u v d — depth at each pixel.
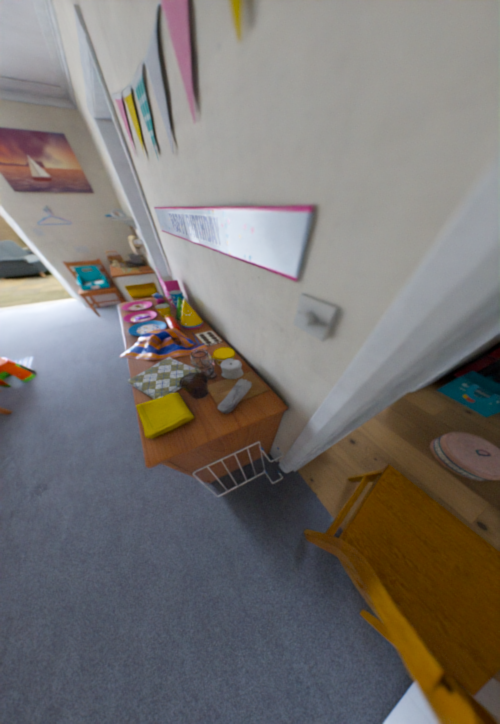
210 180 0.443
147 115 0.557
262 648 0.661
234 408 0.589
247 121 0.288
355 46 0.164
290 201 0.287
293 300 0.381
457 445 1.105
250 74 0.253
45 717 0.574
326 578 0.785
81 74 1.066
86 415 1.438
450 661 0.435
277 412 0.578
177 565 0.819
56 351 2.121
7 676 0.626
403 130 0.162
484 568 0.544
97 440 1.278
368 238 0.220
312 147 0.228
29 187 2.003
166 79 0.415
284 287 0.387
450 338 0.196
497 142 0.129
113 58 0.603
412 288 0.192
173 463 0.556
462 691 0.391
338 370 0.360
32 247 2.679
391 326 0.226
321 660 0.642
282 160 0.268
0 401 1.557
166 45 0.367
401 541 0.592
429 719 0.518
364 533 0.609
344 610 0.722
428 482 1.057
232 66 0.270
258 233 0.372
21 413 1.460
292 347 0.461
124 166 1.477
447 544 0.585
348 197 0.219
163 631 0.690
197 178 0.490
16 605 0.740
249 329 0.638
